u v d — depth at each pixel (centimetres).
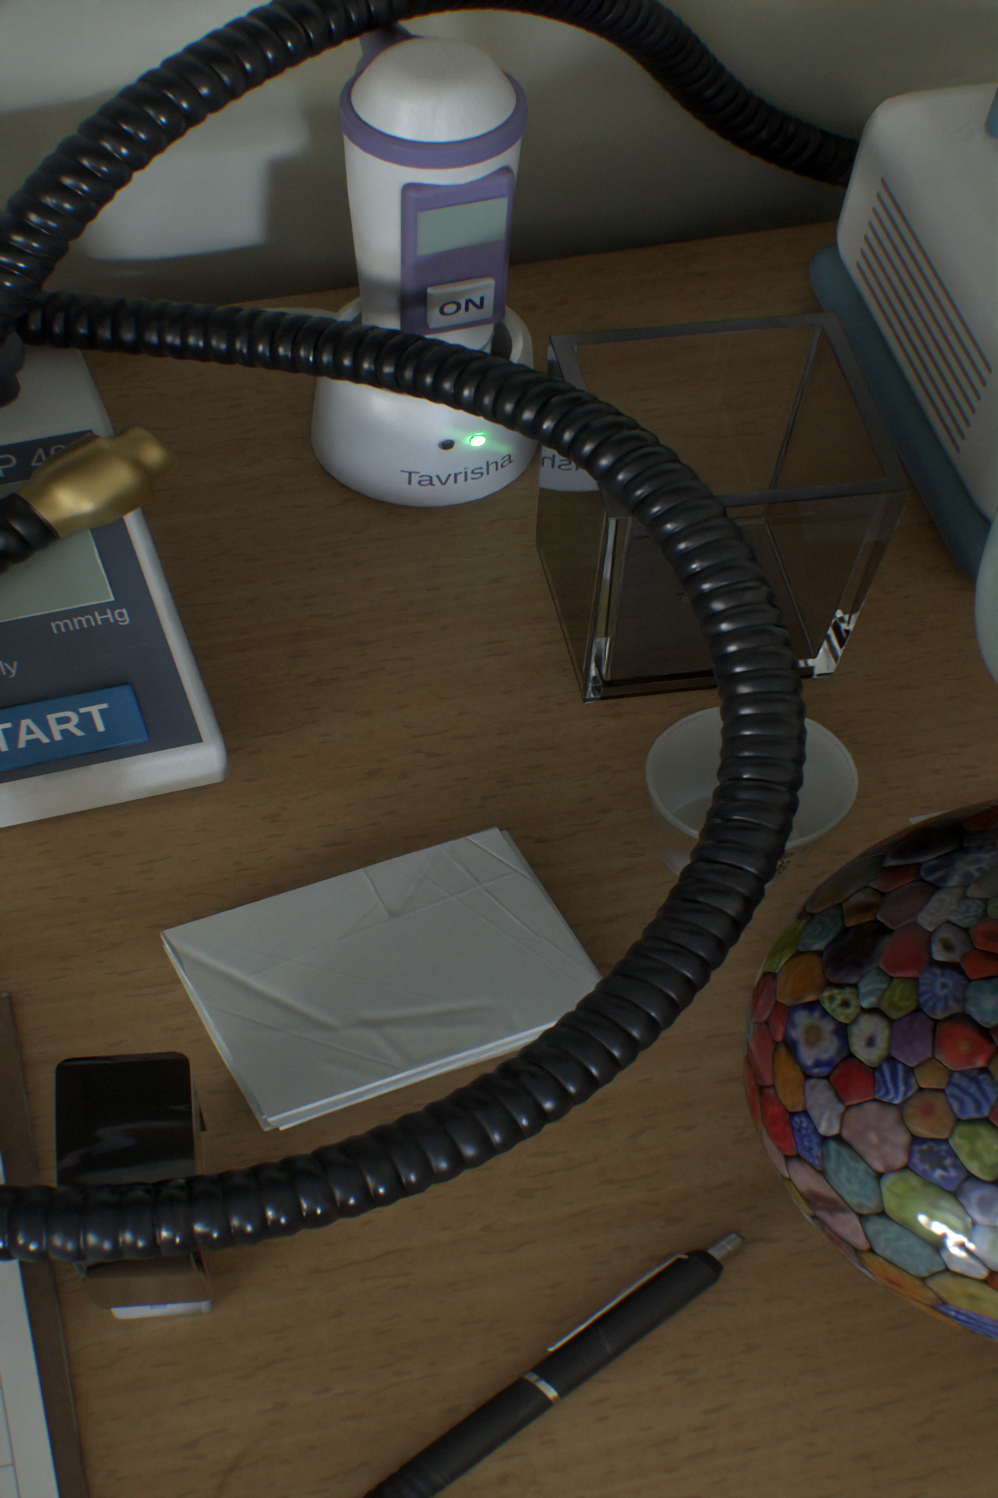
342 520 64.7
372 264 57.6
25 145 64.0
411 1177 44.3
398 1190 44.3
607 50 65.9
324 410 63.5
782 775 49.1
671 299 70.1
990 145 60.8
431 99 52.1
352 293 69.8
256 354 56.8
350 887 56.4
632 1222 53.1
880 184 62.6
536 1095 45.3
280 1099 53.1
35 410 58.0
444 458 63.1
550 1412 50.5
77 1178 45.3
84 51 61.3
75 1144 45.7
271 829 58.8
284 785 59.6
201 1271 47.2
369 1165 44.0
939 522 63.8
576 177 70.7
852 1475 49.9
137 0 60.1
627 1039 46.2
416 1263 52.3
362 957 55.3
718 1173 53.9
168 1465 49.5
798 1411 50.7
